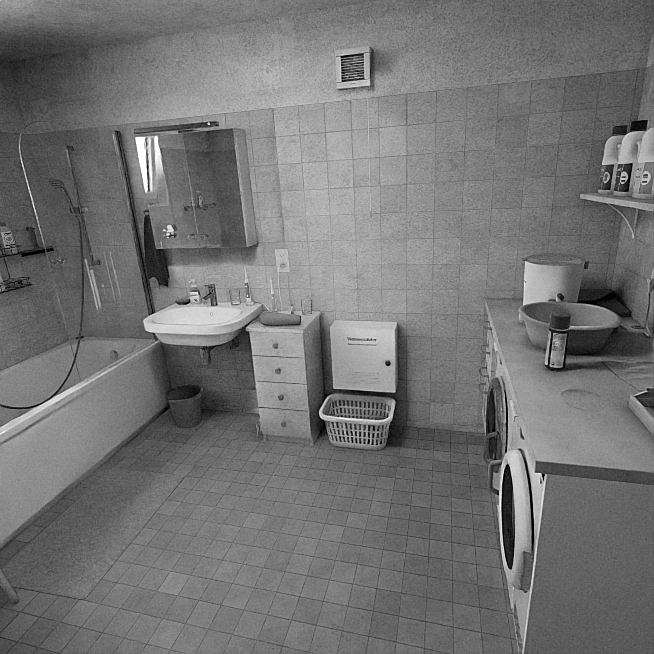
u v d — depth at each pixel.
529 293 2.073
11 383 2.741
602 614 1.174
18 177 2.823
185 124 2.346
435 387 2.739
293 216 2.607
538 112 2.125
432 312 2.586
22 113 2.840
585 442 1.130
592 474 1.046
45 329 3.048
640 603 1.134
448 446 2.645
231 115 2.502
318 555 1.927
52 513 2.279
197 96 2.519
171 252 2.897
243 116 2.487
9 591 1.750
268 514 2.186
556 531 1.126
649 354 1.625
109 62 2.583
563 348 1.505
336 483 2.379
